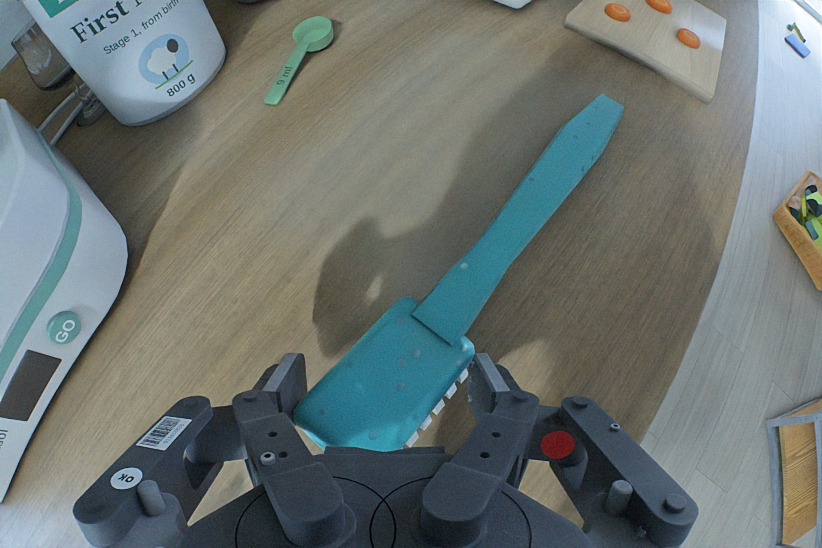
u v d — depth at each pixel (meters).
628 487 0.069
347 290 0.193
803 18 1.955
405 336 0.144
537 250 0.194
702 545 0.800
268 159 0.228
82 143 0.263
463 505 0.060
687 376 0.994
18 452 0.157
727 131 0.218
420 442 0.165
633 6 0.260
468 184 0.210
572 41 0.255
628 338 0.174
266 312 0.192
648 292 0.181
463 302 0.148
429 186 0.211
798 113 1.378
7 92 0.225
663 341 0.171
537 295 0.185
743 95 0.233
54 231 0.142
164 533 0.062
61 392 0.183
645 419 0.159
